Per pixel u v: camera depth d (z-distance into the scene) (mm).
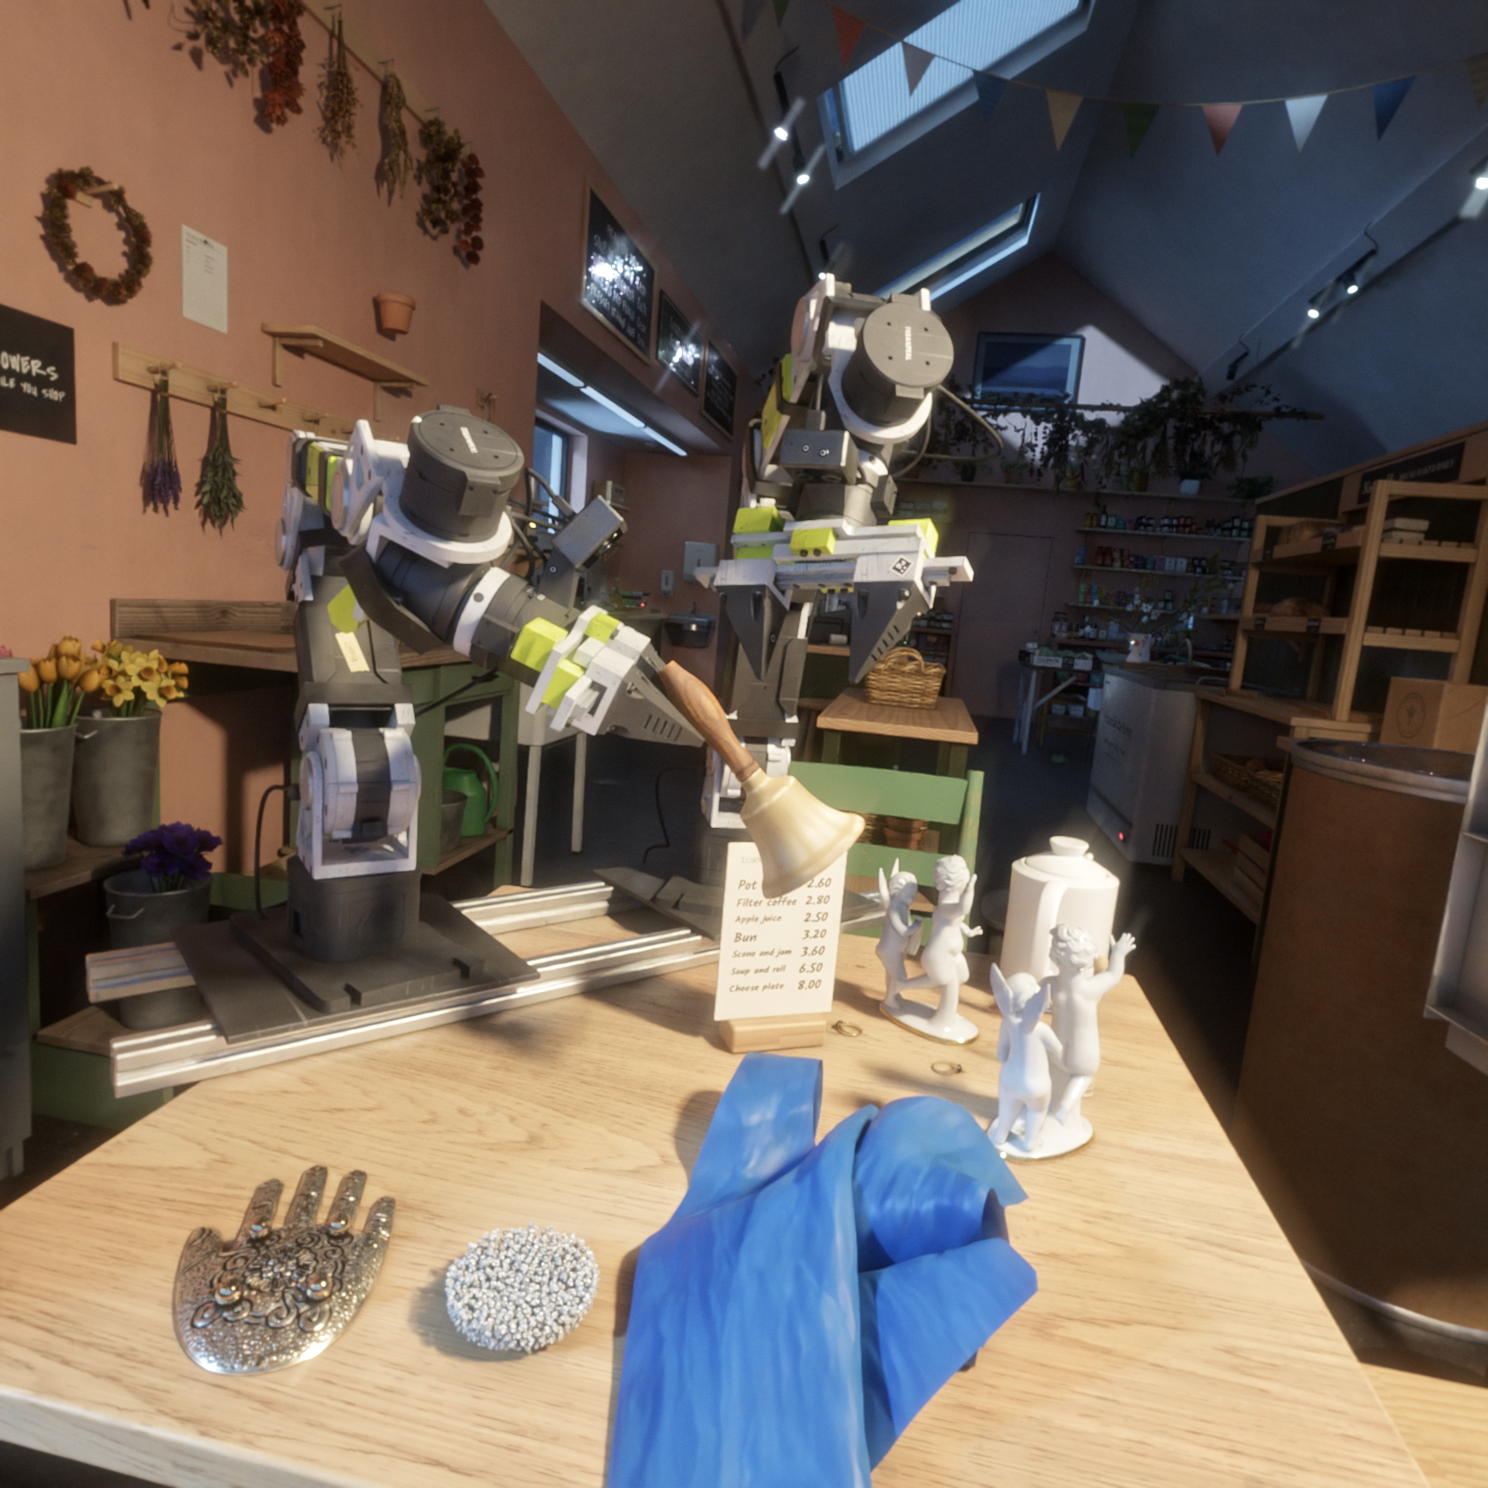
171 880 1757
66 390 1998
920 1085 707
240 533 2554
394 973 716
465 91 3431
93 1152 549
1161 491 9919
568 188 4401
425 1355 427
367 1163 560
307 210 2677
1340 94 5303
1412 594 3309
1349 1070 1595
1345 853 1604
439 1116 614
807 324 686
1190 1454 409
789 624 914
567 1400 409
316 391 2798
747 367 8675
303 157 2639
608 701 542
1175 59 6051
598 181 4747
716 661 8780
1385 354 7048
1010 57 5949
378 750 721
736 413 8472
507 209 3839
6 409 1876
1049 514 10153
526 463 4273
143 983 744
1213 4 5436
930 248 8080
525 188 3975
